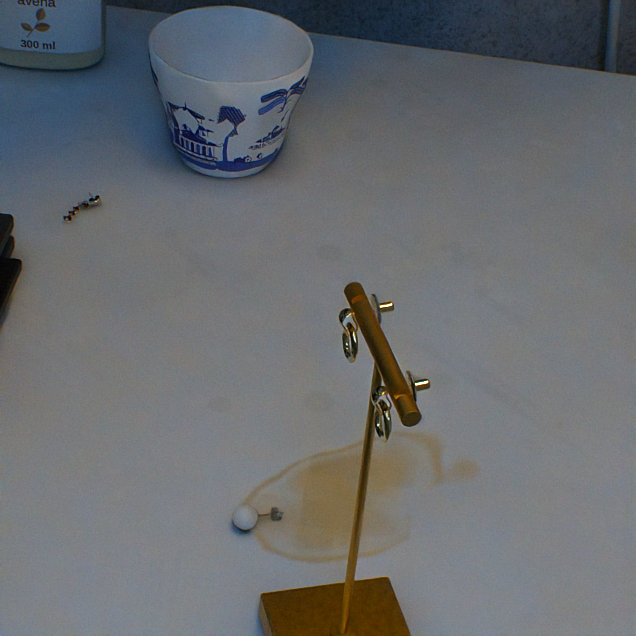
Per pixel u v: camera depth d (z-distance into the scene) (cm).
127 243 77.0
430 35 102.8
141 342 70.9
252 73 84.9
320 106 89.2
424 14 102.0
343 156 85.1
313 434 66.9
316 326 72.9
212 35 84.3
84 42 89.0
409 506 63.9
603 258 79.3
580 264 78.7
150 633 57.5
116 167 82.4
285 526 62.3
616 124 90.4
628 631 59.4
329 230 79.3
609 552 62.7
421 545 62.2
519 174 85.1
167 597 58.9
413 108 89.9
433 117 89.3
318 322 73.2
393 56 94.8
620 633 59.3
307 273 76.2
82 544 60.7
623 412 69.8
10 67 89.9
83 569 59.7
